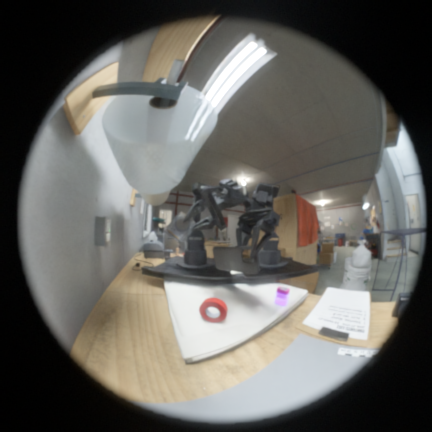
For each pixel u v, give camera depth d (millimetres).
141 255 950
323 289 1405
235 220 6680
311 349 86
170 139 162
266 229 269
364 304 104
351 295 189
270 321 206
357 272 519
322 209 6954
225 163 2951
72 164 92
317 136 1421
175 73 89
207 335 171
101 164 232
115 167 354
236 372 82
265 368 79
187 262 575
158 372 56
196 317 234
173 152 194
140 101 124
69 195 107
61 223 84
